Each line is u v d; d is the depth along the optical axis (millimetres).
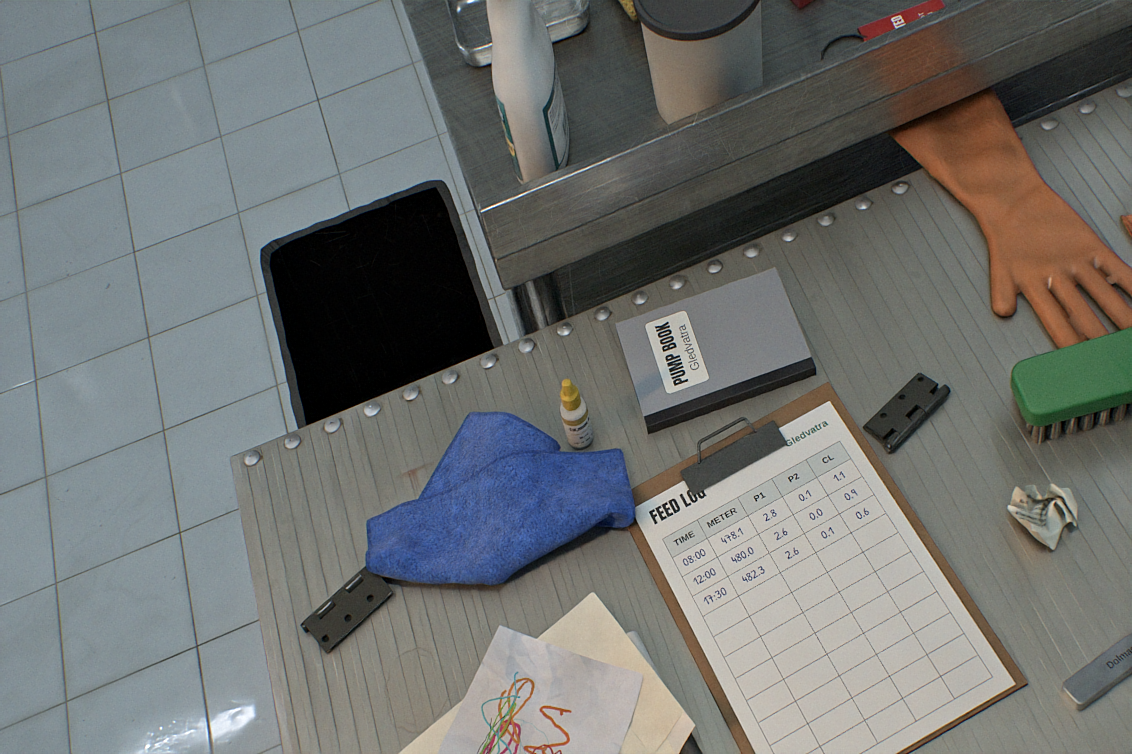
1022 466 1208
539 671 1173
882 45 1317
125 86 2916
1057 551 1162
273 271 1640
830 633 1149
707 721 1129
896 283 1334
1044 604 1139
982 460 1218
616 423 1299
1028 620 1134
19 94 2947
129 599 2250
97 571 2289
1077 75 1544
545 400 1325
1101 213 1341
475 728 1154
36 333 2587
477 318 1705
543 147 1329
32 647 2230
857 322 1317
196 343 2519
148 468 2385
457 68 1483
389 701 1182
